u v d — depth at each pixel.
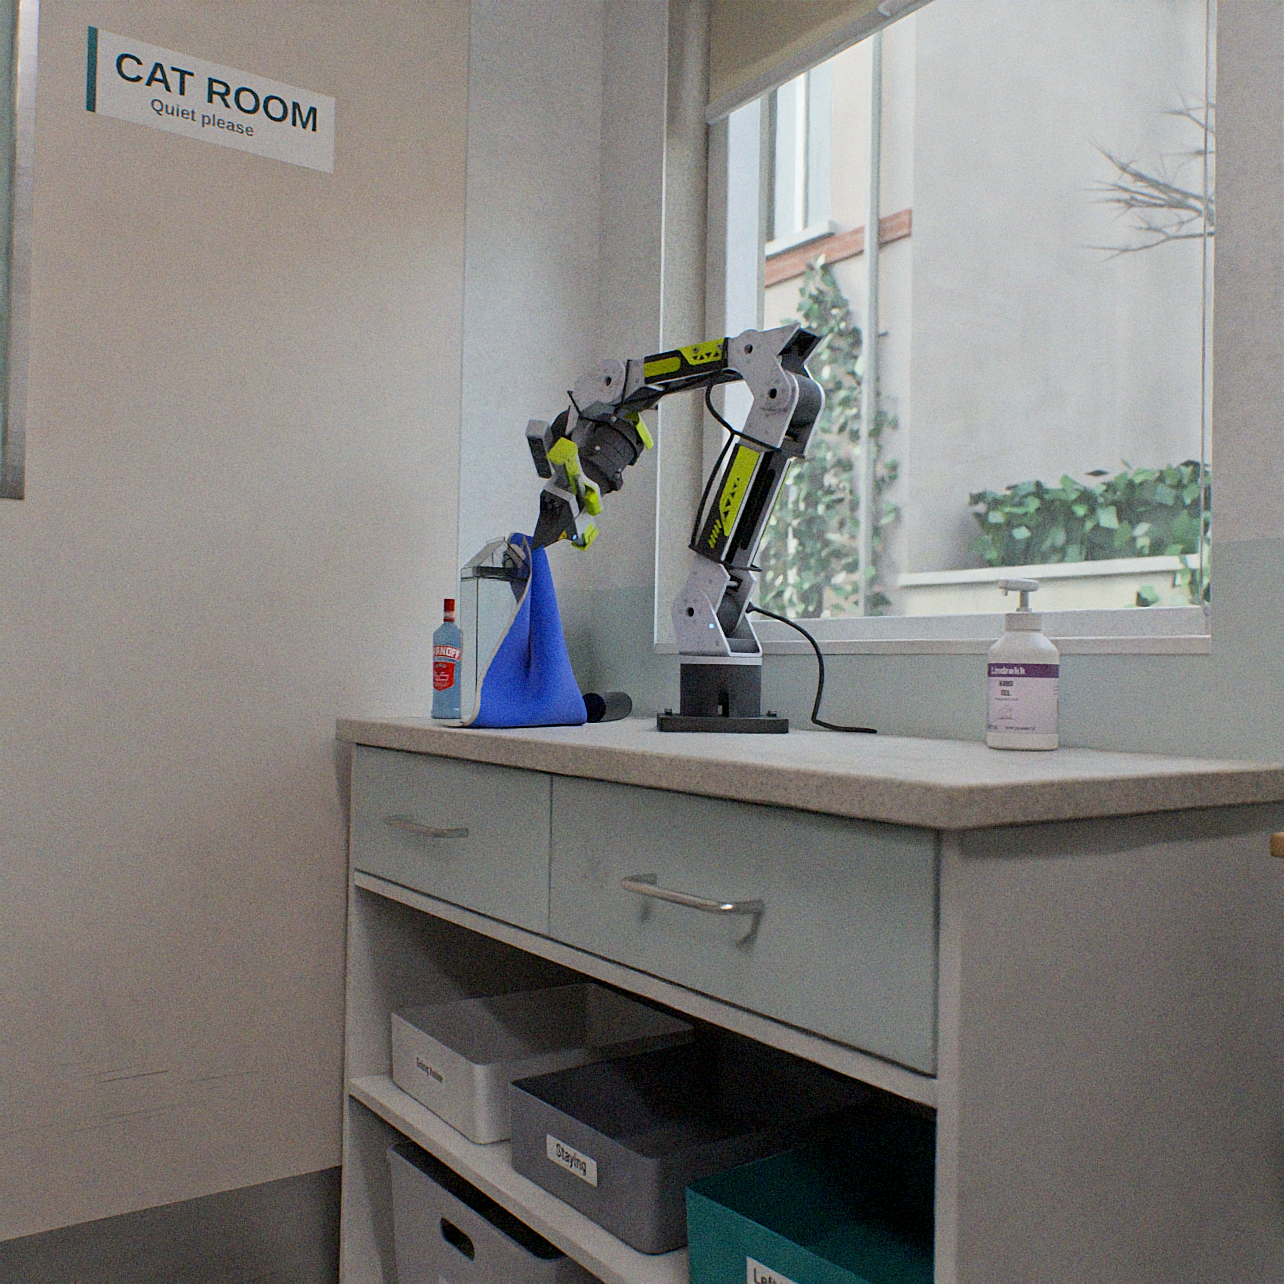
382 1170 1.621
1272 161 1.077
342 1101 1.644
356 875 1.593
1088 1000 0.875
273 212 1.595
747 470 1.392
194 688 1.536
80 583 1.461
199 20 1.542
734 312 1.825
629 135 1.887
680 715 1.444
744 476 1.394
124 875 1.488
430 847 1.417
